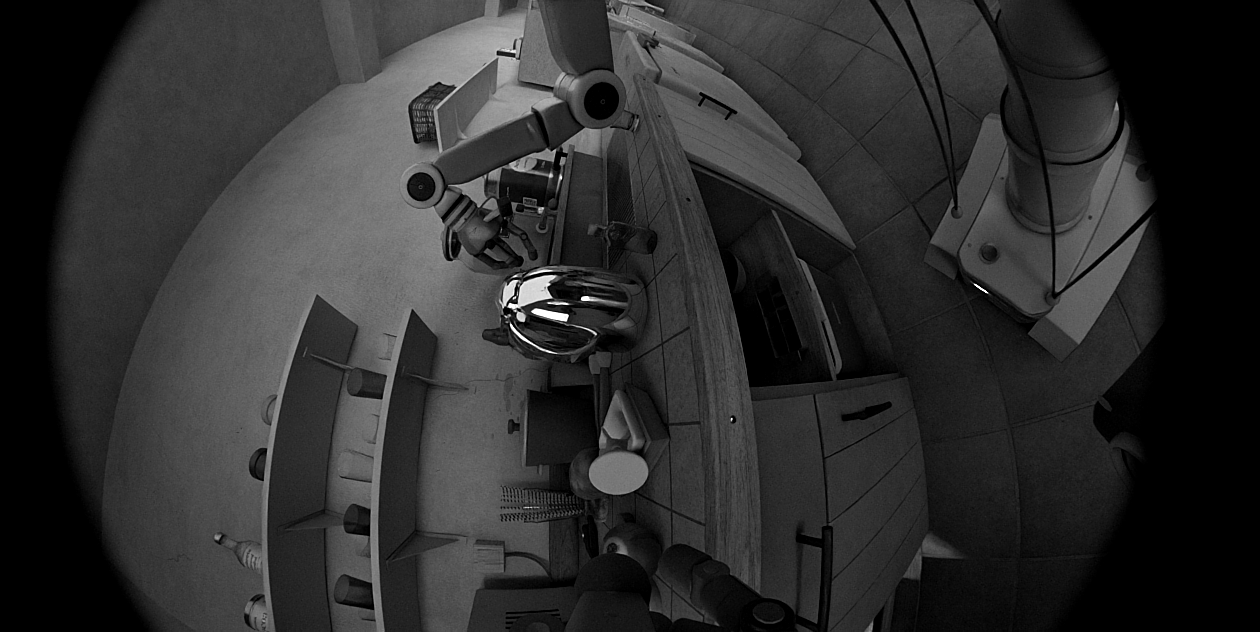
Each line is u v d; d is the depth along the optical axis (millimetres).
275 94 553
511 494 569
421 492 492
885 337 533
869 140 597
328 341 462
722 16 1380
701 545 177
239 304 423
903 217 521
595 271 355
